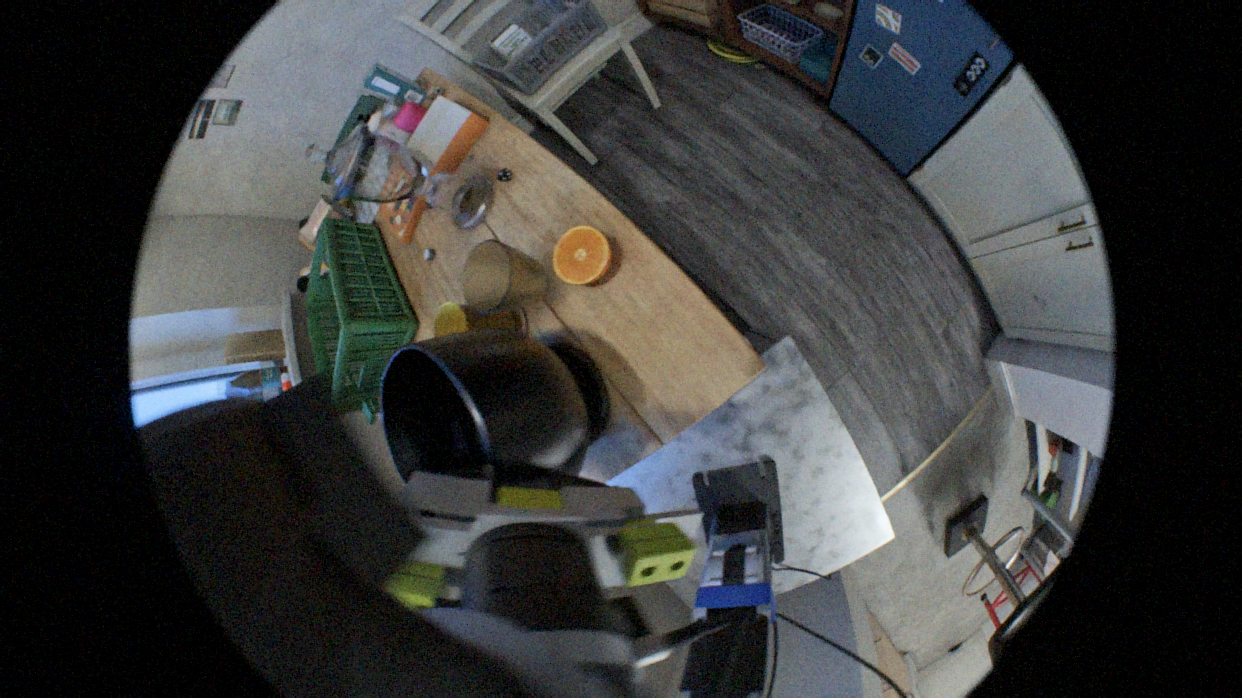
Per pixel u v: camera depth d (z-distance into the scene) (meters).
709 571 0.249
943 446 0.667
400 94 0.428
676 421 0.331
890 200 0.699
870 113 0.522
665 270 0.320
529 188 0.378
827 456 0.335
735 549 0.288
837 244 0.813
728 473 0.381
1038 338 0.264
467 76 0.744
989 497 0.502
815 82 0.625
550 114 0.765
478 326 0.322
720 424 0.390
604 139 1.085
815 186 0.812
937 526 0.647
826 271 0.841
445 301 0.464
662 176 1.017
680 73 0.920
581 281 0.324
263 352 0.386
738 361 0.300
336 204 0.606
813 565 0.342
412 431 0.258
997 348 0.501
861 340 0.813
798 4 0.335
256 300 0.401
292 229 0.606
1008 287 0.370
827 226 0.819
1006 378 0.440
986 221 0.354
